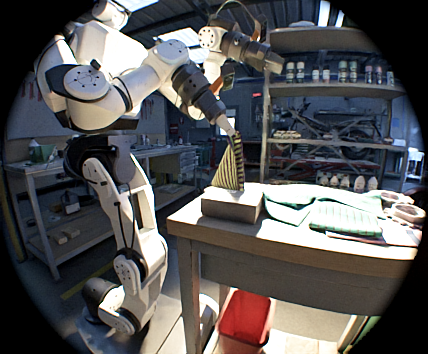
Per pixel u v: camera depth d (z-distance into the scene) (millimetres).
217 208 418
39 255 1298
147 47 4563
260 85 5941
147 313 767
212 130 6943
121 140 582
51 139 1640
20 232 1398
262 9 2969
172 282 1367
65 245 1447
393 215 389
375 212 415
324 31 1309
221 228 379
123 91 360
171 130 7577
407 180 4639
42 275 1307
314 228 375
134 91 377
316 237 341
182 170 2849
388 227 353
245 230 371
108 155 580
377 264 272
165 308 955
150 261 637
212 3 2894
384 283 285
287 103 5760
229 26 553
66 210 2003
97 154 574
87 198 2543
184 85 463
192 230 403
